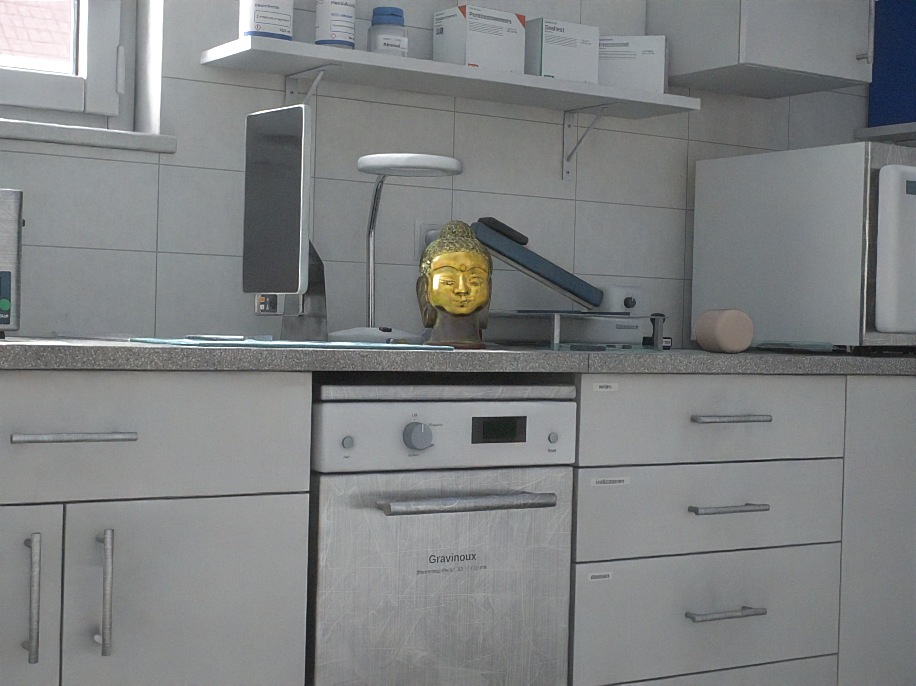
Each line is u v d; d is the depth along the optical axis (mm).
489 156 2956
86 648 1928
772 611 2600
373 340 2587
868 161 2795
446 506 2144
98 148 2520
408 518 2181
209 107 2628
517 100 2929
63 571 1912
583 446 2363
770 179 3004
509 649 2286
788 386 2608
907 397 2778
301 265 2424
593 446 2374
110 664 1946
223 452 2026
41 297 2473
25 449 1878
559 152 3050
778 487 2601
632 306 2960
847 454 2693
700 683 2512
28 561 1884
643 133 3170
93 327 2523
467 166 2928
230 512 2034
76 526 1916
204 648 2018
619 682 2416
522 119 2997
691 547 2494
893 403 2757
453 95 2887
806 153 2925
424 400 2238
